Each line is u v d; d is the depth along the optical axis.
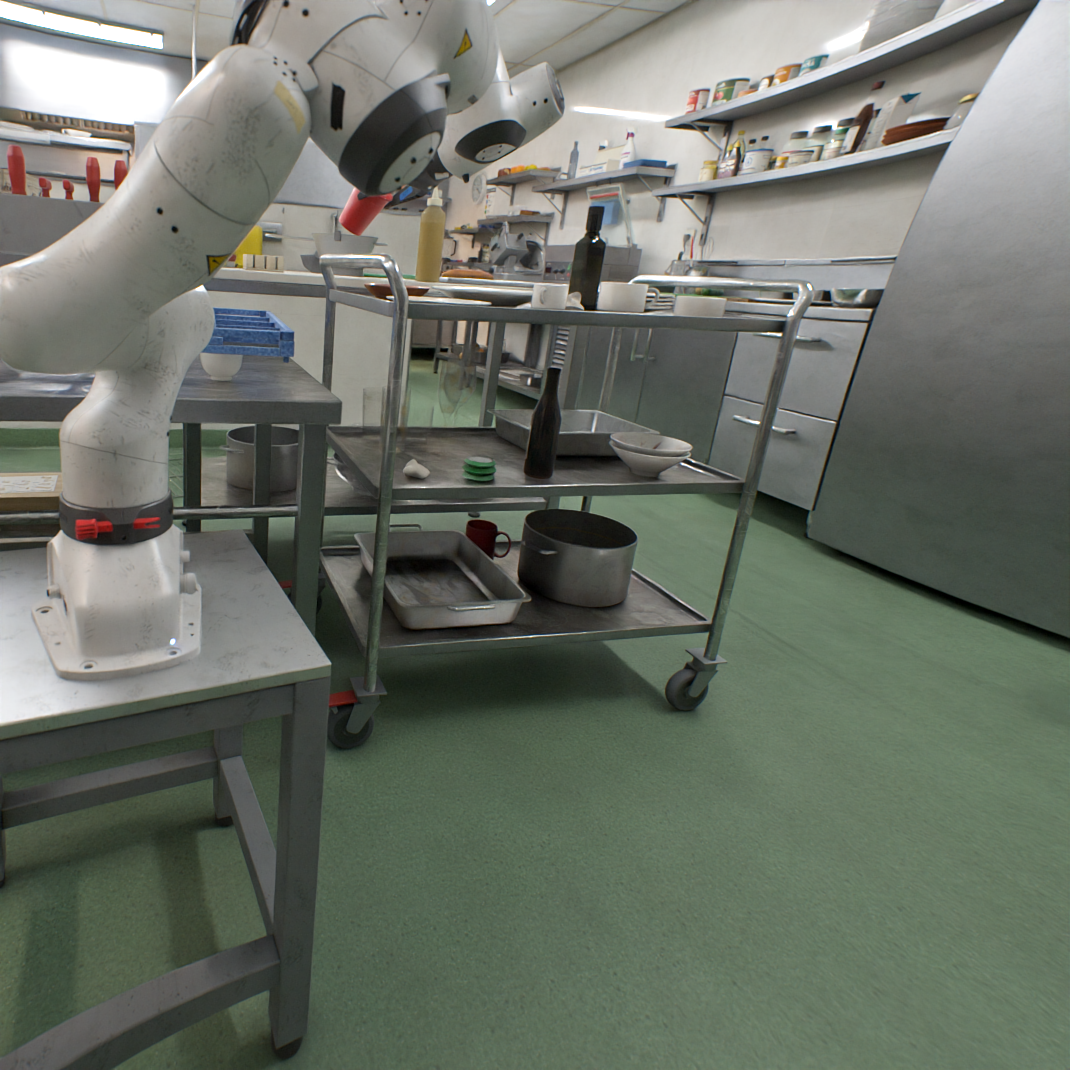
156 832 1.139
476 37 0.630
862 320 2.447
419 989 0.929
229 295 3.248
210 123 0.539
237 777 1.078
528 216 5.576
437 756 1.358
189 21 5.008
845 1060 0.958
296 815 0.753
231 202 0.576
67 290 0.607
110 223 0.605
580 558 1.554
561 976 0.963
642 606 1.610
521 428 1.617
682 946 1.027
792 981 1.018
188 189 0.566
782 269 3.229
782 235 3.571
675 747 1.438
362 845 1.140
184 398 1.021
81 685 0.653
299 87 0.559
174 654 0.706
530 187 5.990
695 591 2.184
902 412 2.311
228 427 3.429
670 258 4.337
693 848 1.190
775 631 1.964
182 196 0.571
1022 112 2.148
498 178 6.007
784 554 2.549
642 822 1.234
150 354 0.712
